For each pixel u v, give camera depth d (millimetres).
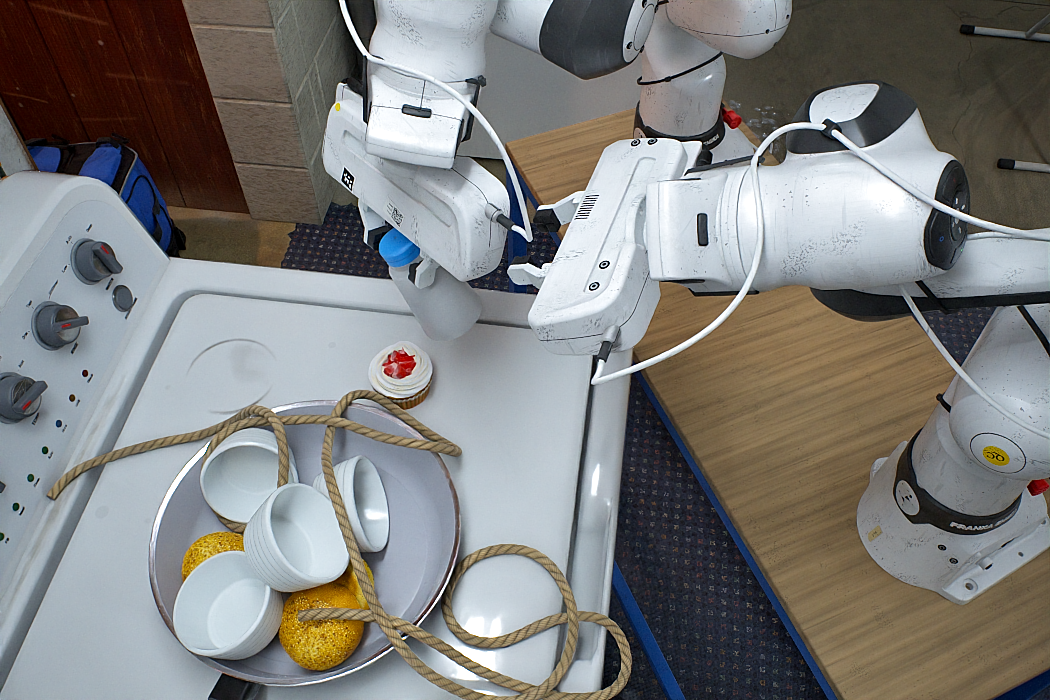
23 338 883
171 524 836
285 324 1034
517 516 886
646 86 1209
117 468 920
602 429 952
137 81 2149
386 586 838
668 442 2010
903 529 955
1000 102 2756
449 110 659
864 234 555
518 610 828
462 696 765
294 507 791
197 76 2108
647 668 1706
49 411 908
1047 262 599
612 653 1724
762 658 1715
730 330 1205
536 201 1383
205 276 1084
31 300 896
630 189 701
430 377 953
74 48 2090
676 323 1213
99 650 803
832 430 1109
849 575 994
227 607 787
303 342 1018
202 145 2280
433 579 833
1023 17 3046
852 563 1003
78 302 955
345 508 798
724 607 1778
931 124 2688
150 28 2017
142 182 2114
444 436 942
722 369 1166
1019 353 702
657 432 2026
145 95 2175
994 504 864
